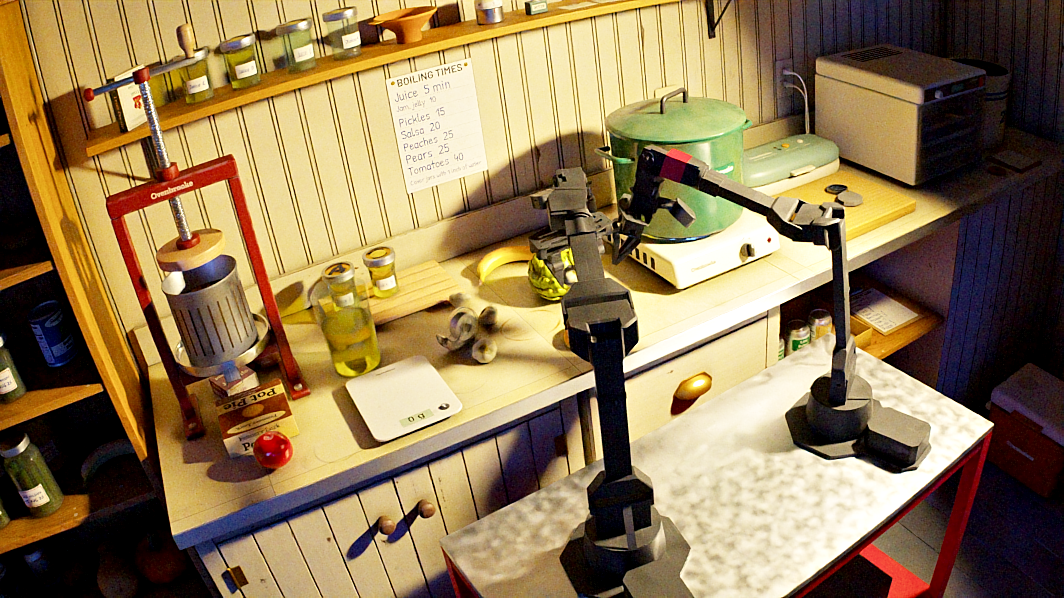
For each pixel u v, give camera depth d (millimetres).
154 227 1626
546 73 1941
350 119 1755
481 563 1335
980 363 2394
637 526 1256
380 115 1785
